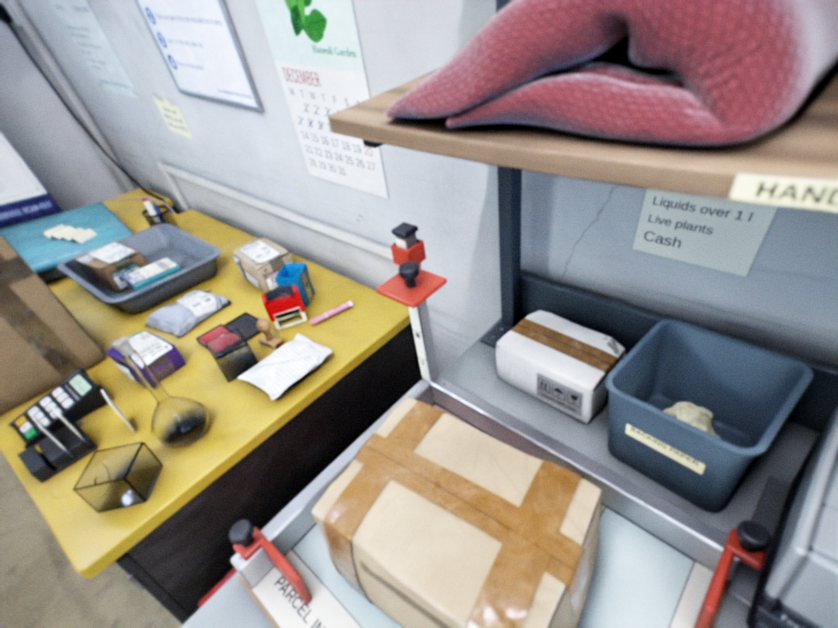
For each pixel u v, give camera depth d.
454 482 0.535
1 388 1.123
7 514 1.855
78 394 1.102
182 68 1.411
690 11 0.309
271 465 1.063
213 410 1.066
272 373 1.090
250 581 0.622
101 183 2.382
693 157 0.320
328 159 1.190
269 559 0.634
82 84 2.003
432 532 0.496
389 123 0.472
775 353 0.646
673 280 0.767
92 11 1.588
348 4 0.896
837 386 0.672
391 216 1.151
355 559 0.521
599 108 0.344
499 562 0.467
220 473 0.964
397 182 1.068
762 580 0.547
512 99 0.373
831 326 0.672
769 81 0.302
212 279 1.511
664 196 0.705
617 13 0.317
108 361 1.249
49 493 0.960
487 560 0.470
